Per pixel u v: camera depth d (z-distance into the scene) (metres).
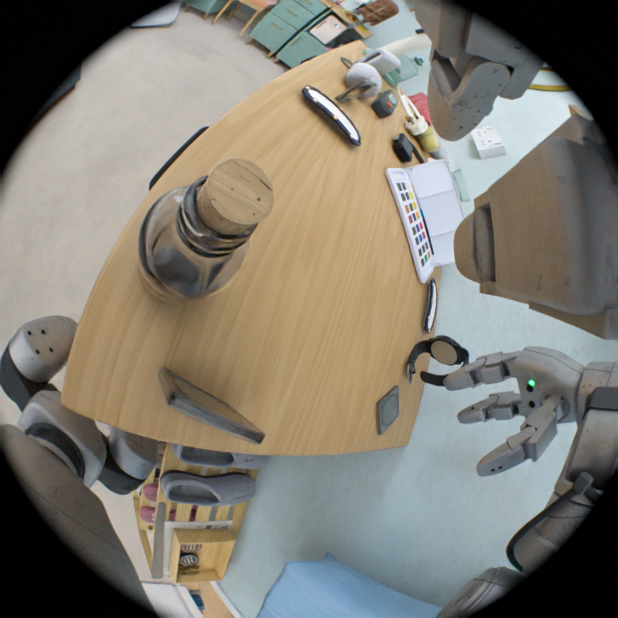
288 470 0.494
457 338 0.366
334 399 0.205
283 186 0.167
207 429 0.126
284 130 0.165
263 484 0.524
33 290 0.422
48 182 0.394
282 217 0.167
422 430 0.340
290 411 0.171
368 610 0.098
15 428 0.053
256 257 0.153
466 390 0.317
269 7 0.589
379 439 0.265
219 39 0.772
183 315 0.120
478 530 0.178
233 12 0.647
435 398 0.351
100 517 0.078
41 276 0.449
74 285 0.569
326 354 0.198
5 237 0.269
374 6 0.475
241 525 0.495
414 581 0.176
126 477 0.204
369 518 0.311
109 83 0.425
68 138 0.397
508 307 0.311
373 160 0.263
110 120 0.530
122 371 0.094
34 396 0.116
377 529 0.288
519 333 0.282
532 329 0.265
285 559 0.349
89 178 0.548
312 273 0.187
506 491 0.186
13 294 0.340
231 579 0.383
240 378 0.144
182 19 0.482
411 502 0.282
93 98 0.401
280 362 0.166
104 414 0.083
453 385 0.225
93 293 0.083
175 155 0.170
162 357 0.110
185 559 0.308
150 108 0.660
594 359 0.158
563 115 0.208
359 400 0.231
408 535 0.247
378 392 0.257
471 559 0.148
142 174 0.725
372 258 0.248
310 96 0.170
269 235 0.159
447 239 0.355
